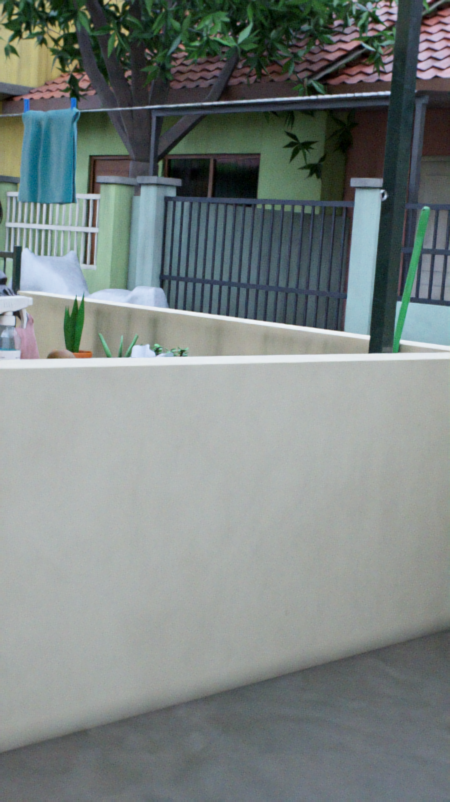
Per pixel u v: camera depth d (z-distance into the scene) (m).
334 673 3.036
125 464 2.578
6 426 2.358
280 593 2.974
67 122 4.375
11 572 2.415
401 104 3.237
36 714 2.509
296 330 4.073
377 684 2.979
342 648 3.171
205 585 2.793
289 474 2.935
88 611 2.565
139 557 2.642
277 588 2.964
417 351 3.698
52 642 2.511
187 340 4.488
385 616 3.279
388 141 3.275
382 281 3.308
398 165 3.257
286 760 2.499
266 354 4.183
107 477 2.549
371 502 3.168
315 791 2.365
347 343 3.907
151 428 2.613
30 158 4.534
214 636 2.837
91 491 2.525
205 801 2.290
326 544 3.067
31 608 2.462
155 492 2.647
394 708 2.829
